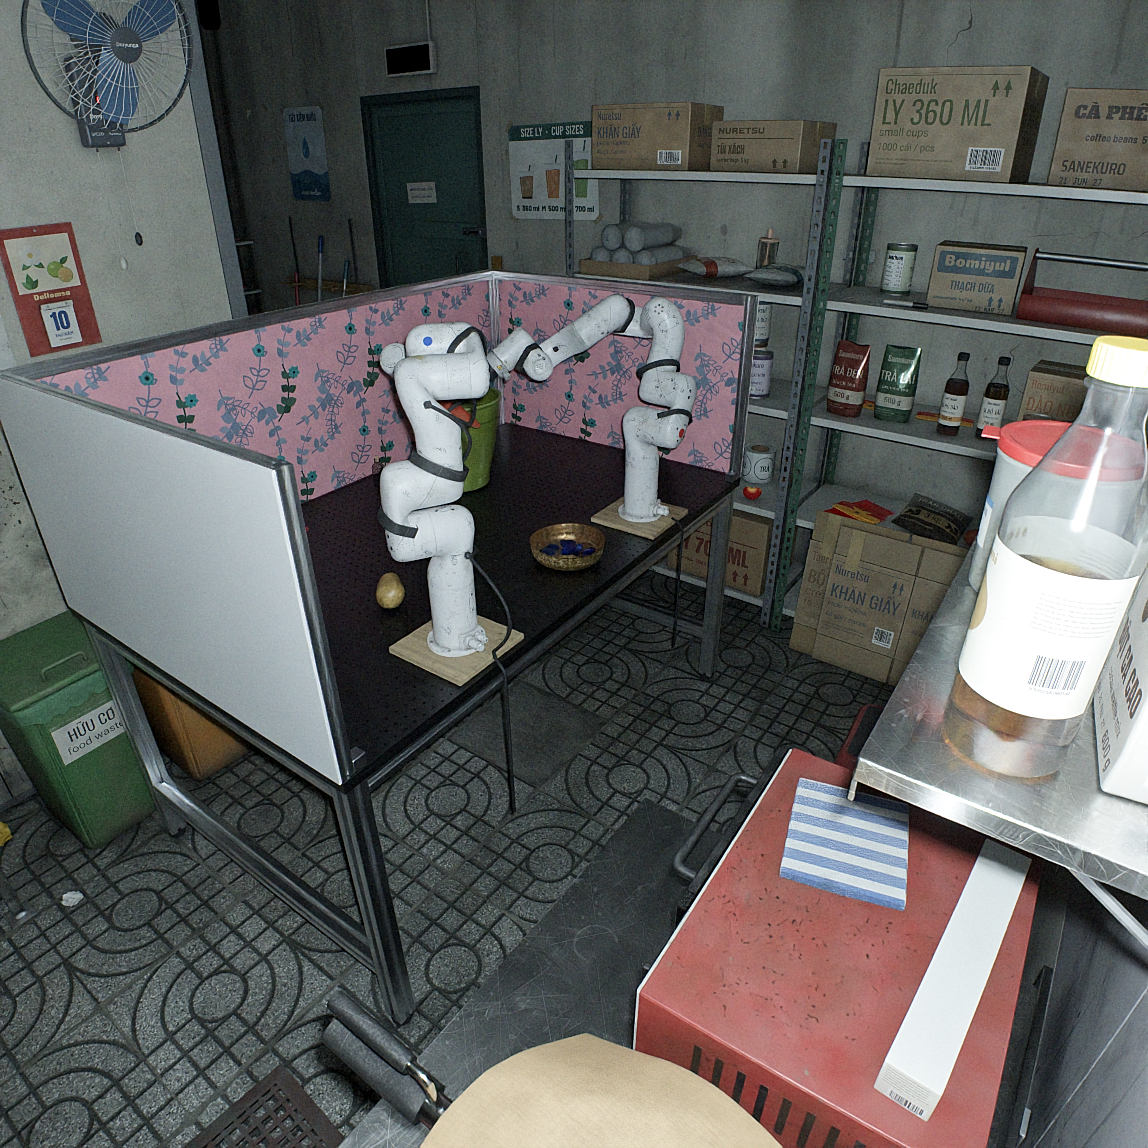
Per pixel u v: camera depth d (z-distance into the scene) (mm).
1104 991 743
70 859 2093
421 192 3886
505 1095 602
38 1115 1492
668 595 3369
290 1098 1543
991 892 731
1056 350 2494
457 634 1574
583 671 2886
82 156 1930
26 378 1465
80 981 1768
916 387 2549
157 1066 1598
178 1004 1728
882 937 740
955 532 2642
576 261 3472
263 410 2097
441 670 1542
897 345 2799
